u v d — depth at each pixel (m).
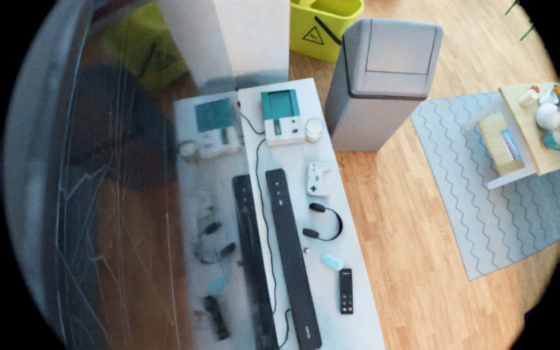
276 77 1.400
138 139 0.095
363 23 0.888
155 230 0.096
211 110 0.263
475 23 2.075
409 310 1.321
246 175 0.517
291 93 1.180
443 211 1.505
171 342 0.087
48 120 0.052
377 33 0.901
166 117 0.130
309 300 0.877
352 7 1.643
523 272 1.370
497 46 1.988
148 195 0.096
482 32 2.038
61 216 0.051
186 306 0.108
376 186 1.556
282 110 1.161
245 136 1.154
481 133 1.535
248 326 0.236
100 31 0.076
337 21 1.497
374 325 0.901
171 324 0.091
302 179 1.088
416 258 1.414
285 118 1.120
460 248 1.425
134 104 0.096
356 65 0.969
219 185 0.234
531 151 1.161
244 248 0.312
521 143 1.251
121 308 0.064
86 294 0.053
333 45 1.693
